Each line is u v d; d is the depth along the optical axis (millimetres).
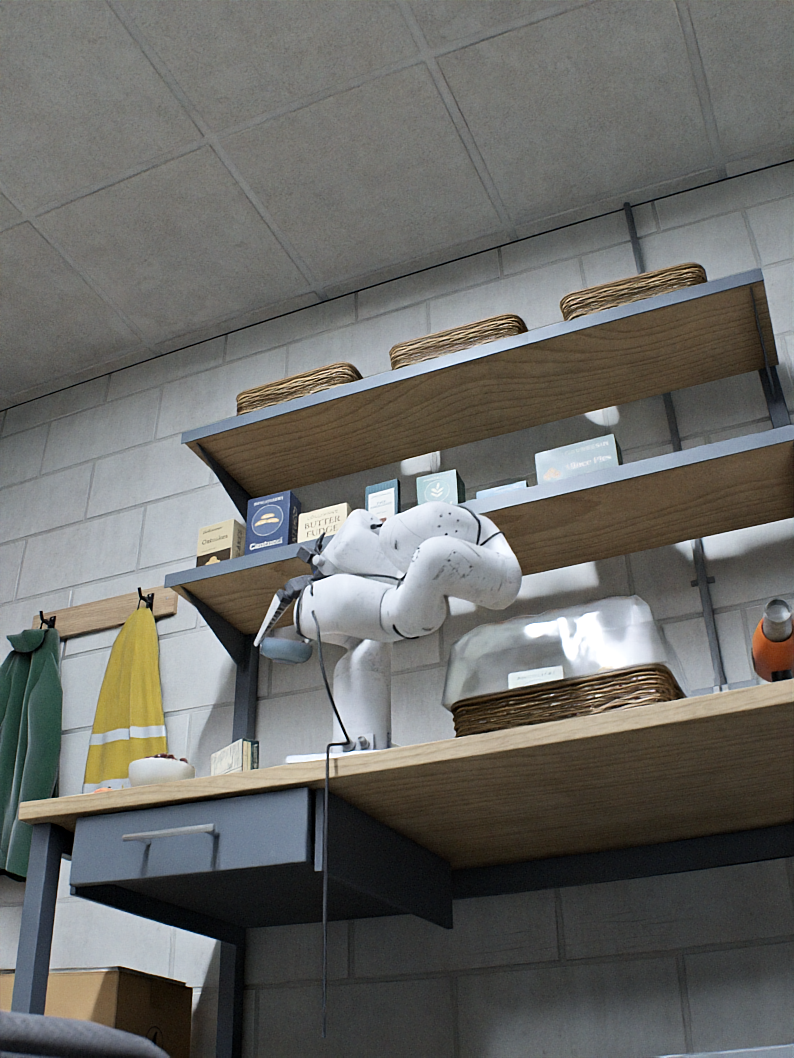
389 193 2771
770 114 2546
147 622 2707
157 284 3042
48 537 3113
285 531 2334
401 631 1610
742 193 2686
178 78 2438
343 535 1836
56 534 3104
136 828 1635
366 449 2587
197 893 1751
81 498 3137
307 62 2413
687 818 1773
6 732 2653
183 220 2832
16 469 3340
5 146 2585
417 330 2909
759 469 1979
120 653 2675
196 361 3231
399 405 2439
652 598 2235
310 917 1940
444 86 2486
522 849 1921
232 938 2041
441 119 2565
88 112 2510
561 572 2356
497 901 2048
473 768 1503
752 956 1807
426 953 2051
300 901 1811
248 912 1896
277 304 3130
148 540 2932
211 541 2412
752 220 2627
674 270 2231
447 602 2438
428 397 2415
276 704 2489
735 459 1949
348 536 1828
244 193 2760
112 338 3238
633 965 1884
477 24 2333
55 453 3296
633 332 2232
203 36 2341
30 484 3272
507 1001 1942
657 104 2526
